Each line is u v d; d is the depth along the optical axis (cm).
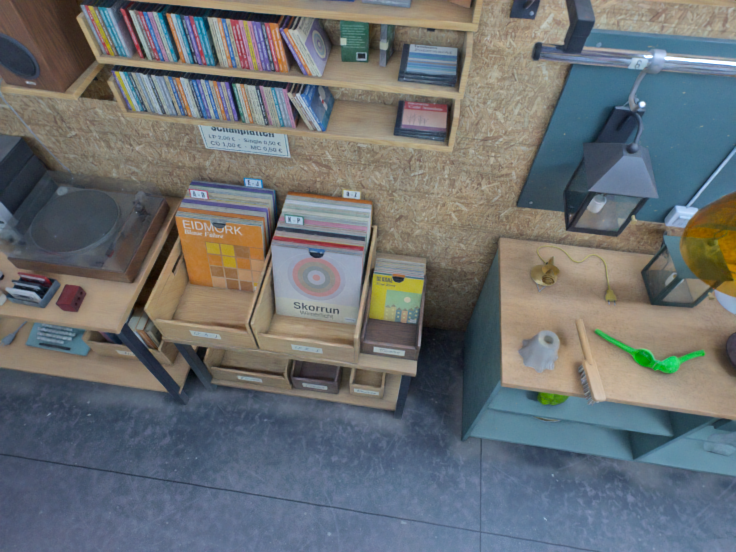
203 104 132.4
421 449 212.8
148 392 226.4
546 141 141.6
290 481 204.6
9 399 223.8
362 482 204.7
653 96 125.5
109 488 202.3
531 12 113.9
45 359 220.5
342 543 191.7
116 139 169.5
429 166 158.5
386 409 214.4
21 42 116.6
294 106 131.7
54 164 185.5
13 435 214.4
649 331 158.3
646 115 130.2
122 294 164.1
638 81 76.4
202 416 220.1
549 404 181.4
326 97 136.3
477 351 202.5
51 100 159.2
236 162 170.1
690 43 113.5
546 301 164.5
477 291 214.5
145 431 216.0
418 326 170.1
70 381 229.1
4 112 166.8
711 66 70.5
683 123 130.6
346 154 159.5
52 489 201.9
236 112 133.4
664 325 159.7
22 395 224.9
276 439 214.6
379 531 194.2
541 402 177.1
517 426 208.5
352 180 169.0
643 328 158.9
